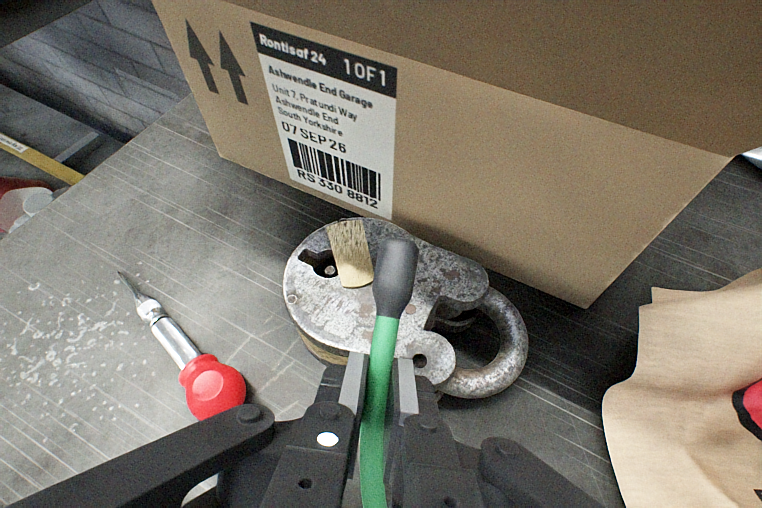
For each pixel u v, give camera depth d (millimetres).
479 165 224
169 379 250
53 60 1198
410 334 221
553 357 261
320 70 225
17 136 1203
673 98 131
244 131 302
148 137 358
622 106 151
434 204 267
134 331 266
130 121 1251
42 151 1174
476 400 246
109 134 1410
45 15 420
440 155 232
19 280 284
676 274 294
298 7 181
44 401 243
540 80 157
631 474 222
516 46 137
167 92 1023
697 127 145
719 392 228
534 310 278
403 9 142
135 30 897
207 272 289
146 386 248
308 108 252
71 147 1143
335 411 103
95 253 296
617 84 136
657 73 120
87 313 272
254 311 274
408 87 207
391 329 138
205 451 85
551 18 113
